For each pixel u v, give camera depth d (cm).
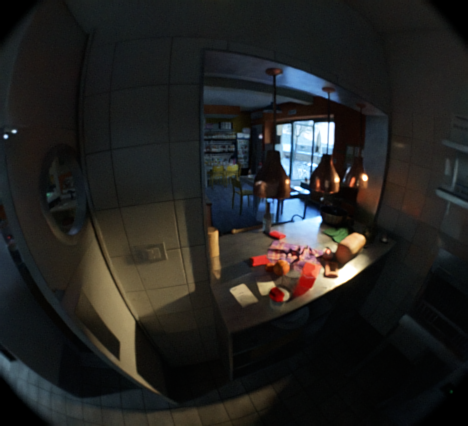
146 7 29.3
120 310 58.0
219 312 66.6
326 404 61.4
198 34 41.6
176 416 58.8
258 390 84.9
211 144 709.5
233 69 62.7
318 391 75.0
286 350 108.3
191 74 47.4
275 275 83.0
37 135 20.0
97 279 46.6
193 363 106.1
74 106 34.6
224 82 323.9
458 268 45.8
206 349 102.0
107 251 57.0
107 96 40.0
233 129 711.2
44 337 49.5
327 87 71.0
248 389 86.3
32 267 18.2
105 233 54.7
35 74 12.3
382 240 101.5
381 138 101.3
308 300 66.1
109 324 43.6
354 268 81.5
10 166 12.7
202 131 55.0
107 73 36.7
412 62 52.6
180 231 65.5
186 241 67.8
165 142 53.1
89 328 30.6
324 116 411.4
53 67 17.5
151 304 72.2
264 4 41.1
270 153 73.7
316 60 58.9
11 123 10.6
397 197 104.5
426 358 41.5
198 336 92.7
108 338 38.4
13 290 38.8
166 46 40.2
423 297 48.9
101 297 45.4
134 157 50.9
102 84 37.6
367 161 119.2
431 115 58.6
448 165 55.8
